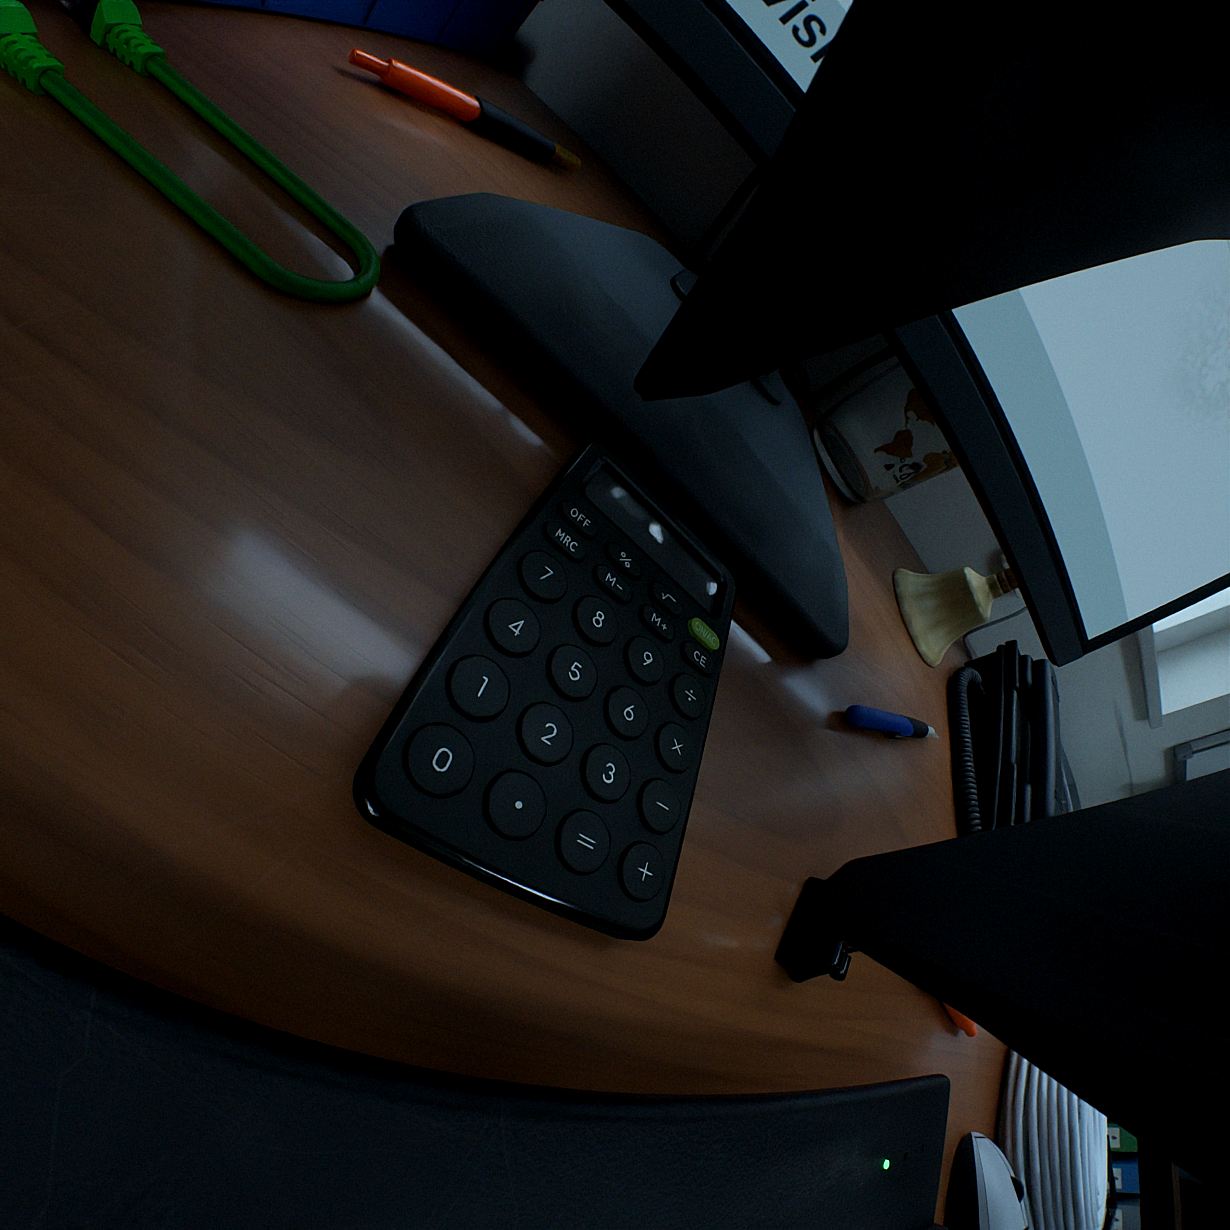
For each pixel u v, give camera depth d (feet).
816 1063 0.423
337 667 0.259
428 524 0.335
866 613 0.949
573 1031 0.277
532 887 0.275
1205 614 1.844
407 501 0.327
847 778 0.663
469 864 0.254
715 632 0.501
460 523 0.356
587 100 0.841
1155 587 0.714
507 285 0.418
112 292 0.190
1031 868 0.187
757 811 0.496
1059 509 0.657
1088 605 0.768
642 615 0.426
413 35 0.515
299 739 0.231
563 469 0.427
